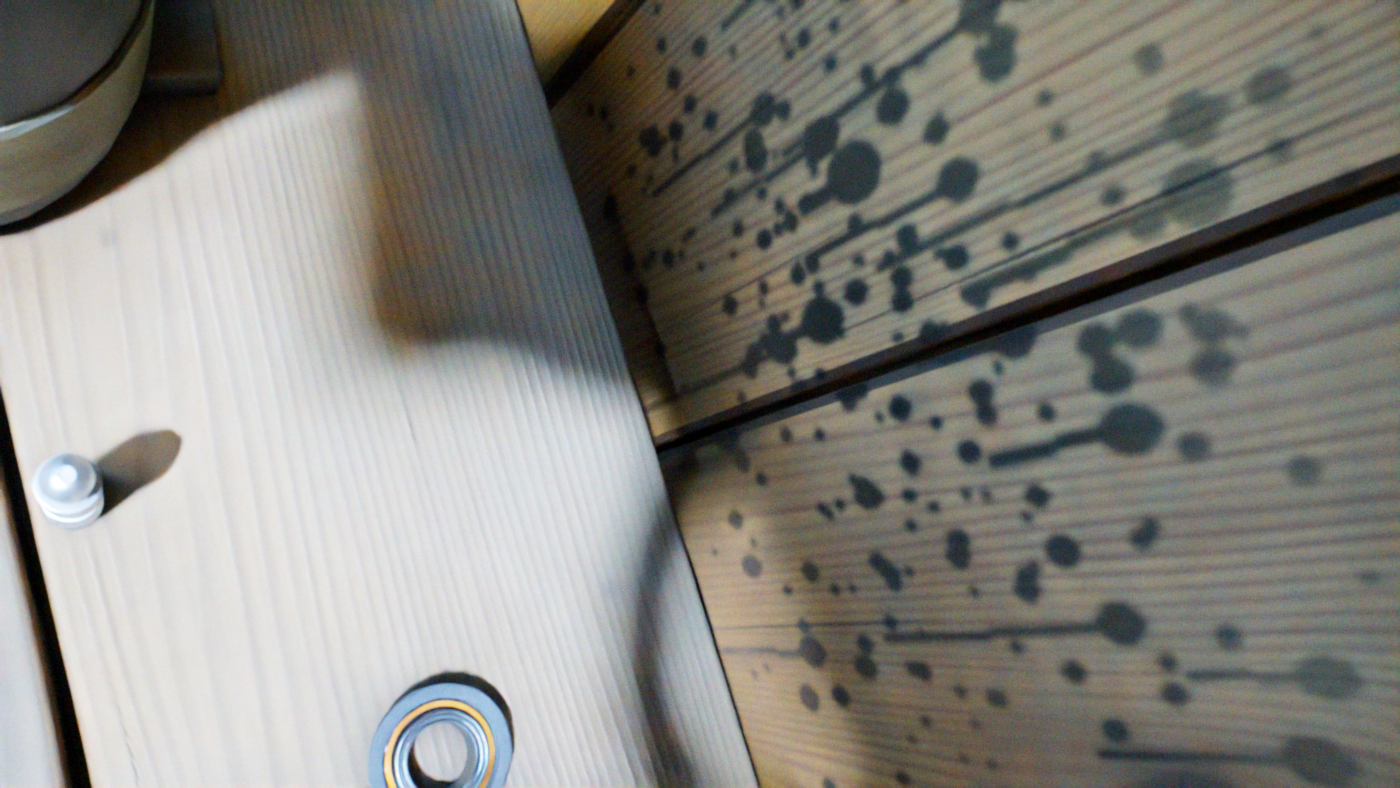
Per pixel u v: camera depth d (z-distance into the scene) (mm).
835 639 251
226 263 204
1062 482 186
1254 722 161
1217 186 151
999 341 190
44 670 164
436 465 222
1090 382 177
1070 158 171
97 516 172
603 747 228
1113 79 161
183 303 196
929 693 227
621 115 284
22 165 153
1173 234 159
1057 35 168
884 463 224
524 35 275
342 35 237
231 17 219
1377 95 128
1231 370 155
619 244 299
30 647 162
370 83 239
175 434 188
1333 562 145
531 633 225
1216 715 167
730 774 249
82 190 188
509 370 241
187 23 200
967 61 185
